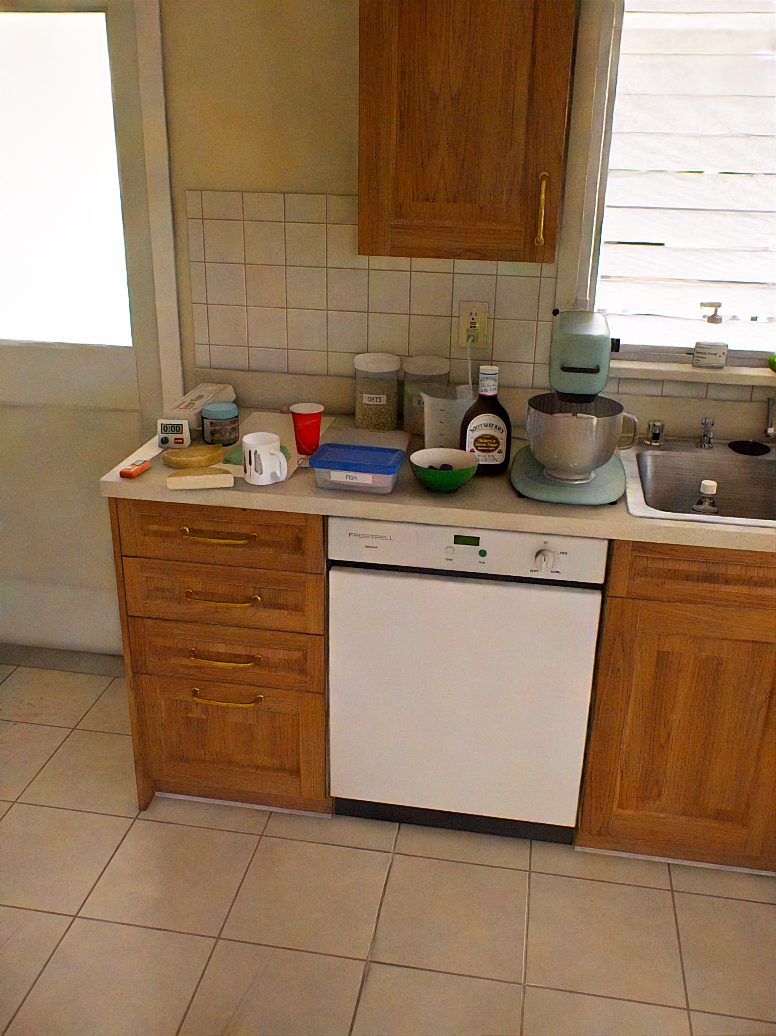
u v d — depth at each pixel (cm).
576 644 210.4
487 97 196.8
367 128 202.7
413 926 214.7
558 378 194.9
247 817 246.8
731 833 221.1
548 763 223.0
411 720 224.9
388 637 217.6
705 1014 195.0
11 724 282.0
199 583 220.9
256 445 205.4
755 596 198.8
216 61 233.7
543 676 214.7
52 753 269.7
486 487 210.7
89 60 249.7
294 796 246.5
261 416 256.2
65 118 256.2
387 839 240.3
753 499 235.2
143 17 231.4
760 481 233.5
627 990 200.0
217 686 229.8
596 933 213.8
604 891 225.5
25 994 196.4
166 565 219.7
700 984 201.8
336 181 239.5
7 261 273.9
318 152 237.6
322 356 256.0
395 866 231.7
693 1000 198.1
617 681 211.4
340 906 219.7
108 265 269.4
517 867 232.2
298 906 219.5
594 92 221.3
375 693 223.8
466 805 231.3
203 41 232.5
